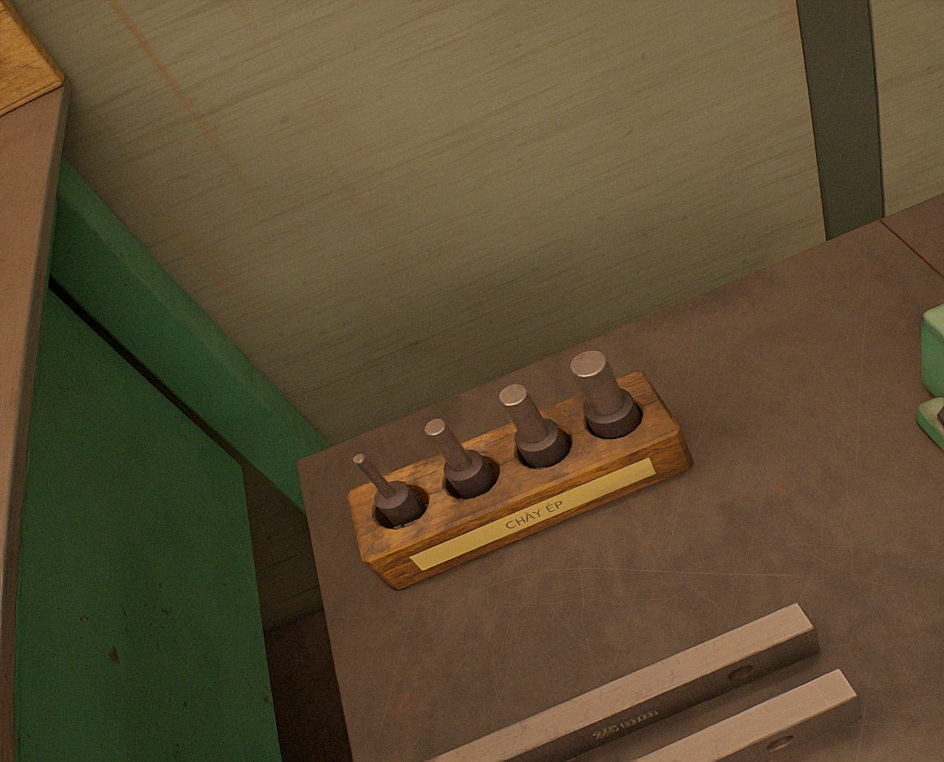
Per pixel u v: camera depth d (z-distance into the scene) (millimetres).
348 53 634
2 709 258
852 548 364
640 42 691
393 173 710
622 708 323
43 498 495
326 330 802
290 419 808
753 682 341
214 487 721
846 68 760
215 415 756
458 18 638
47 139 516
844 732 320
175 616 567
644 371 457
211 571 644
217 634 607
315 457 483
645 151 763
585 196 778
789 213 861
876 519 370
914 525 363
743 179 816
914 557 355
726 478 402
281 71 629
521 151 729
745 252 881
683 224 833
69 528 505
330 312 789
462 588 403
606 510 409
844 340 434
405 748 362
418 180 721
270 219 708
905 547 358
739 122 770
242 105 638
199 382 726
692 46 707
